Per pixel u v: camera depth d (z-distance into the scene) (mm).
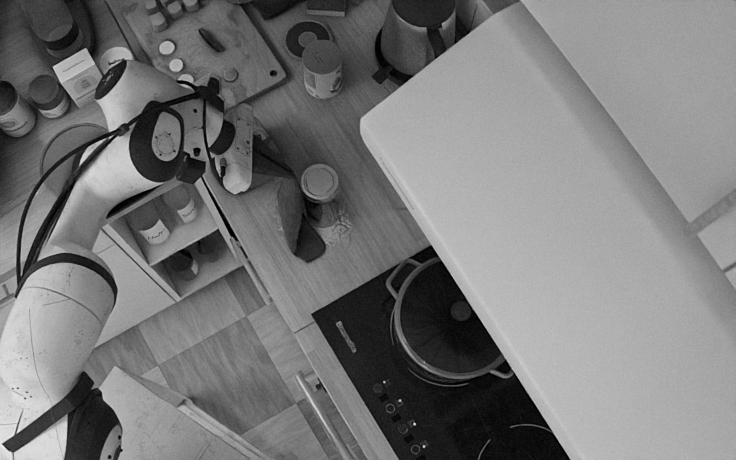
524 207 659
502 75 671
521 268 659
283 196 1367
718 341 591
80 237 1007
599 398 627
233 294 2320
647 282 616
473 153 679
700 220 522
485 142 675
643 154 612
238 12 1553
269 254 1416
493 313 667
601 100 629
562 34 630
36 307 835
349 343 1363
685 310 603
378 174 1466
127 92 1002
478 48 680
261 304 2311
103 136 971
